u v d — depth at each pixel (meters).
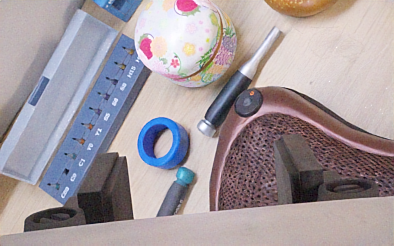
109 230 0.124
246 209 0.131
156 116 0.799
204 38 0.709
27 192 0.855
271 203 0.615
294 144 0.191
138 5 0.842
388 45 0.701
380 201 0.128
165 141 0.787
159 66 0.723
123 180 0.193
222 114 0.748
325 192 0.159
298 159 0.177
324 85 0.720
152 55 0.723
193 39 0.708
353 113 0.701
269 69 0.751
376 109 0.692
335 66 0.720
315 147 0.615
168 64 0.717
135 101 0.816
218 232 0.113
